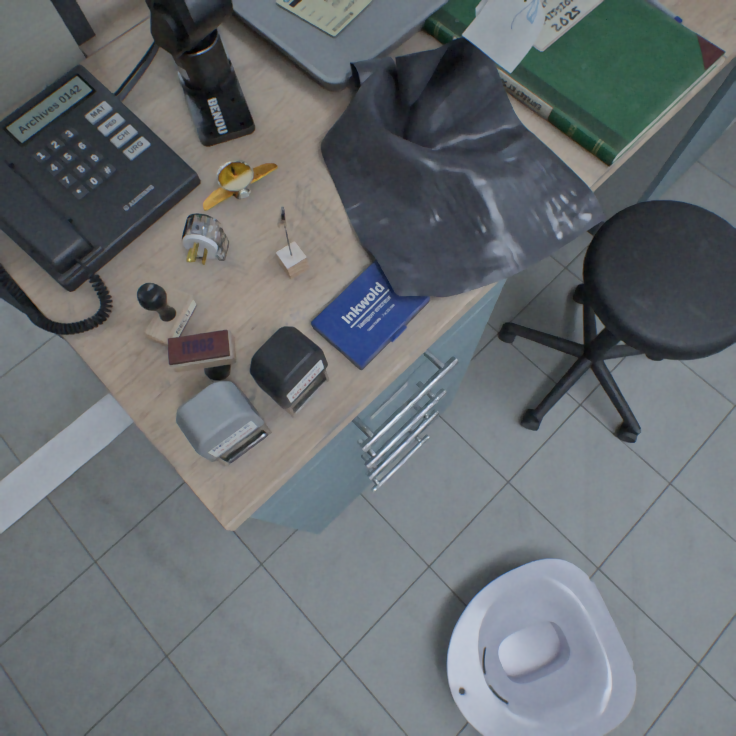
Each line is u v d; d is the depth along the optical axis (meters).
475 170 0.597
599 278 1.009
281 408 0.564
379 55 0.683
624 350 1.446
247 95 0.699
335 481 0.936
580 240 1.673
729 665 1.291
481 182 0.598
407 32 0.693
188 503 1.435
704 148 1.577
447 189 0.609
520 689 1.216
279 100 0.696
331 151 0.642
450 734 1.255
